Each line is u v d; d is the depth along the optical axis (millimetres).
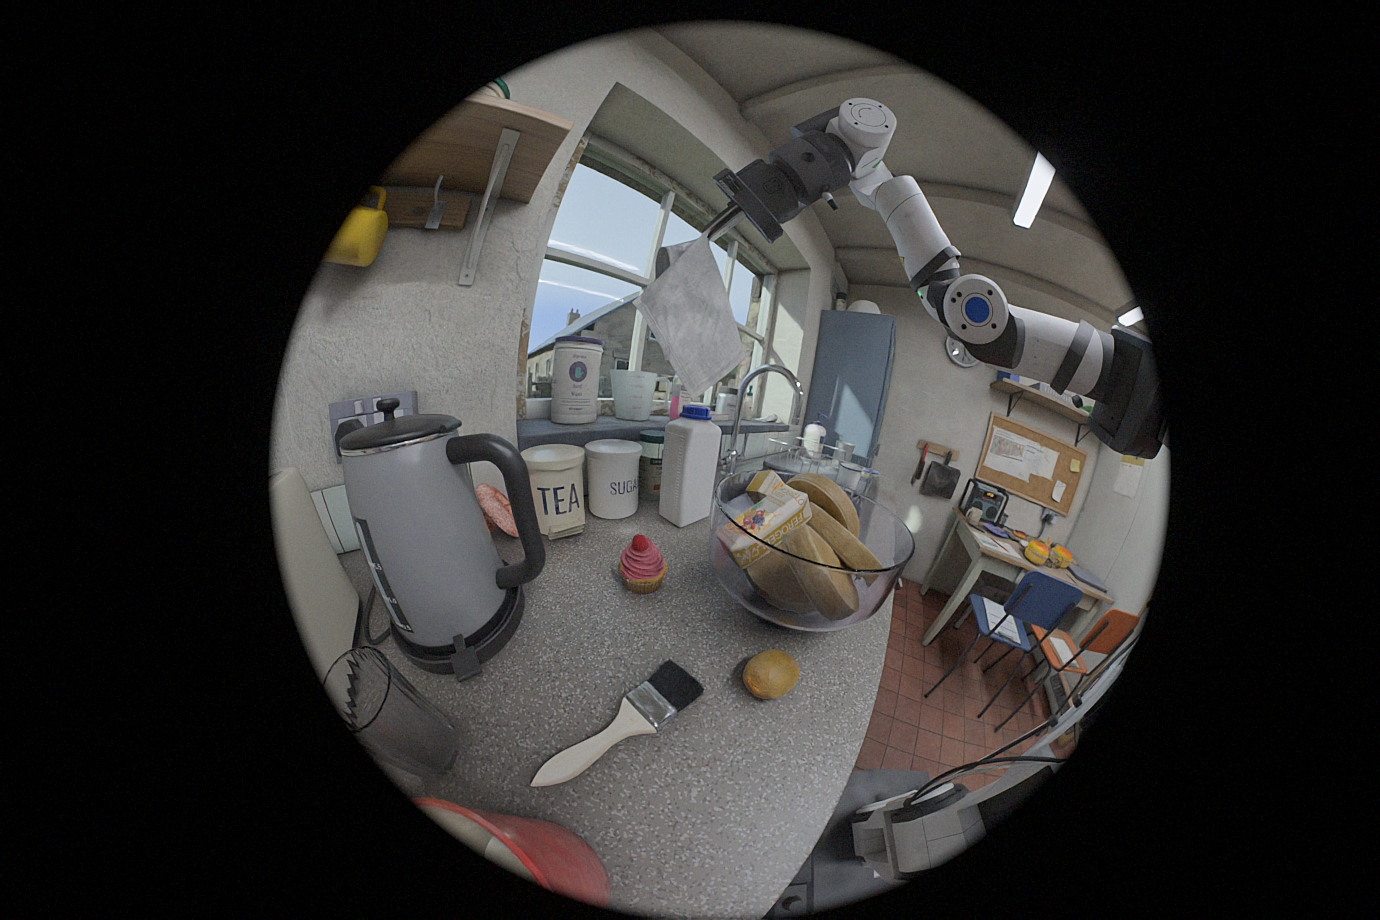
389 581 76
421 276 131
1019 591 477
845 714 152
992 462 1151
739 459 810
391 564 78
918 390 1462
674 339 254
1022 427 954
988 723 391
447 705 75
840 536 234
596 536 384
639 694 154
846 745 121
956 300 152
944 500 1442
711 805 78
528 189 162
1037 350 115
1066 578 433
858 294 1566
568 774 73
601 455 397
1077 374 82
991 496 1054
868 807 205
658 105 187
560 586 263
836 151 116
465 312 216
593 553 342
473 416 286
